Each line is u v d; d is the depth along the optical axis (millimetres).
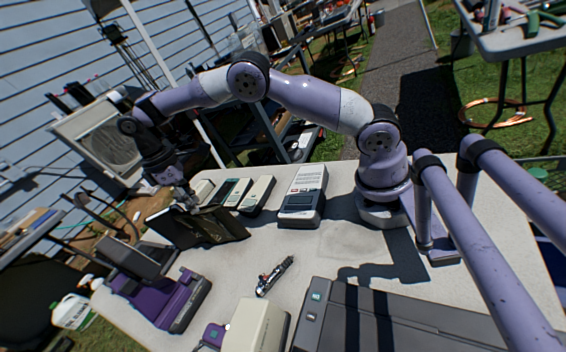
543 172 910
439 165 182
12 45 2369
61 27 2704
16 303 1656
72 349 1525
